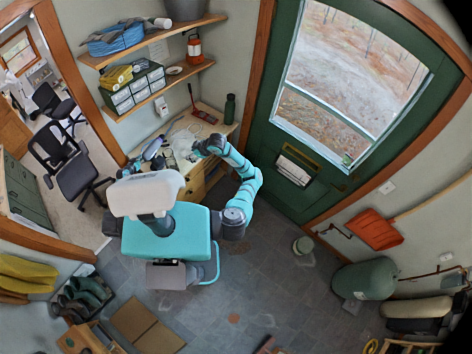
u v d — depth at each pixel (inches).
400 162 25.79
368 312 50.49
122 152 48.02
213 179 81.98
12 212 43.19
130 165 40.04
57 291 51.06
